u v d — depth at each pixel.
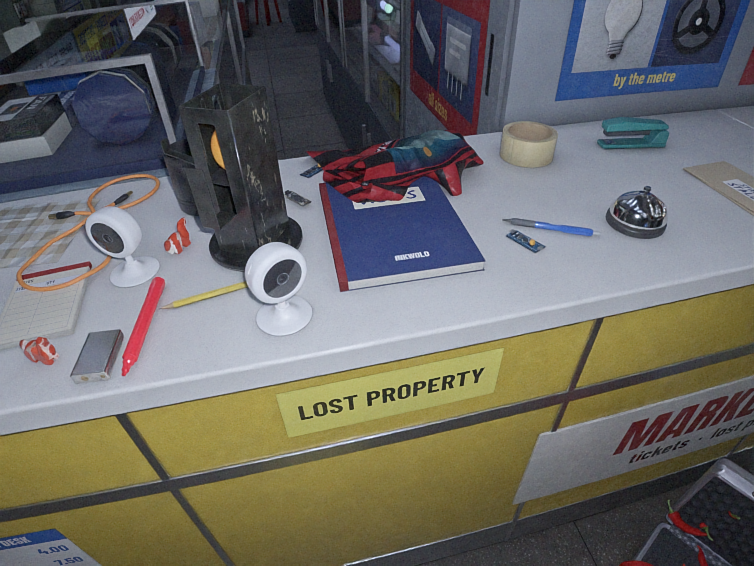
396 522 0.896
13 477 0.555
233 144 0.514
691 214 0.684
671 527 1.136
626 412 0.812
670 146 0.866
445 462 0.776
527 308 0.543
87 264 0.629
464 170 0.811
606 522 1.234
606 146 0.855
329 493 0.755
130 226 0.563
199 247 0.662
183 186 0.692
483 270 0.599
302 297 0.572
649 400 0.810
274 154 0.598
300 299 0.565
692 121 0.959
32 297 0.579
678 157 0.830
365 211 0.689
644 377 0.741
